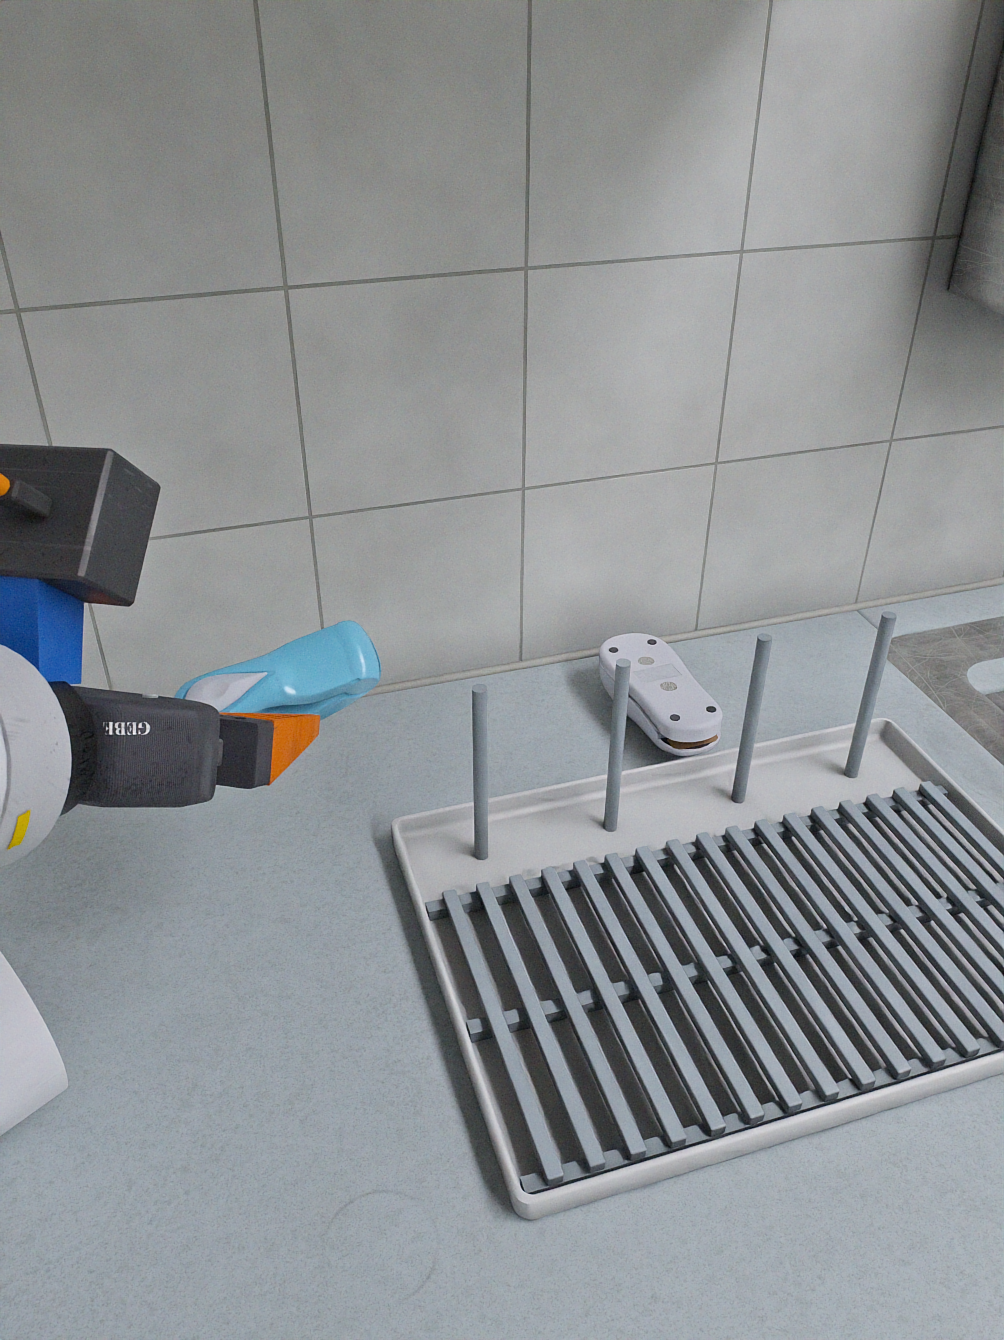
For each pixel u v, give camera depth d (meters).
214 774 0.389
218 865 0.656
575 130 0.630
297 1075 0.534
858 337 0.765
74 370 0.620
